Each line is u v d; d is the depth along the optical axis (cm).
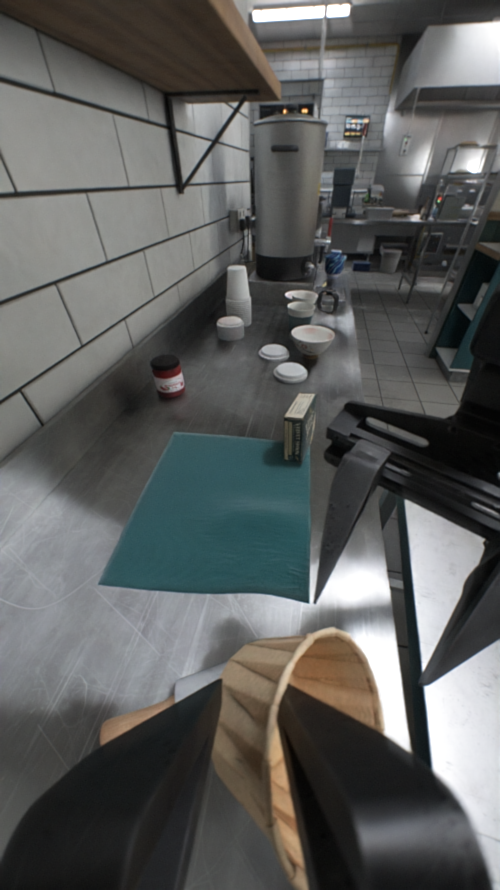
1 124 35.8
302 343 77.8
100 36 39.5
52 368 47.7
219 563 39.2
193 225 90.7
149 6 32.6
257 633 33.4
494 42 347.4
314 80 340.6
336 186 352.0
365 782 5.3
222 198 111.9
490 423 15.1
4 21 34.6
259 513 42.9
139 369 68.8
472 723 35.8
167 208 75.0
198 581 37.5
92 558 39.9
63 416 48.7
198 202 92.1
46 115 41.1
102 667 31.0
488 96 466.2
